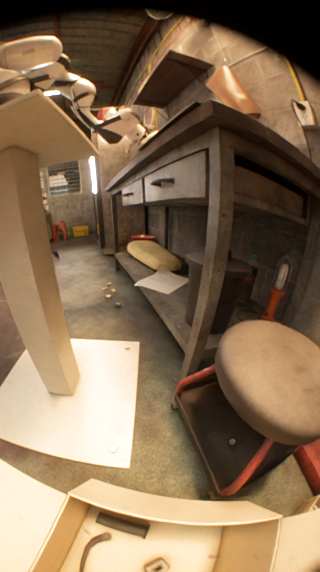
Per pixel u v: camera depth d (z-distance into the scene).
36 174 0.294
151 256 1.142
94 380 0.660
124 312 1.072
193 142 0.267
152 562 0.170
